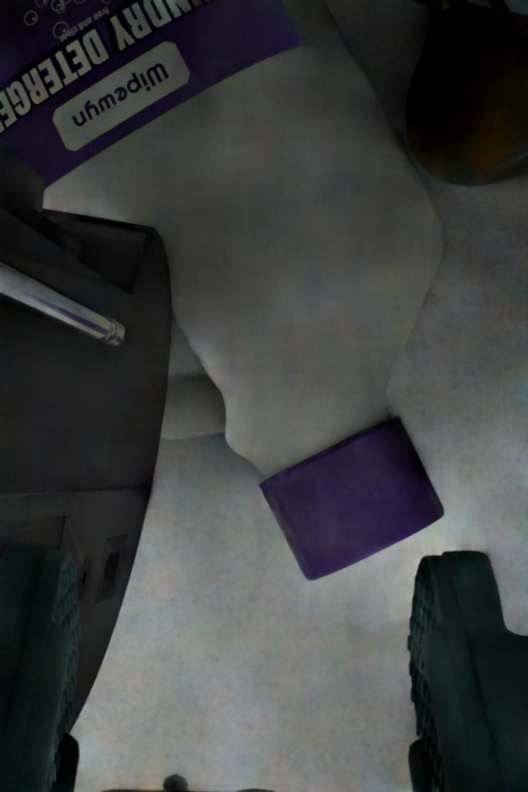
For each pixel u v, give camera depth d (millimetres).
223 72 413
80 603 301
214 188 414
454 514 722
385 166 414
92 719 764
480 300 720
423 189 432
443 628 176
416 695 194
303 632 738
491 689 162
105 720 763
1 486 220
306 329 414
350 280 408
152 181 420
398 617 727
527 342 714
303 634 738
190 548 753
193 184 416
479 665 167
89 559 302
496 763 150
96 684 764
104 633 337
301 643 739
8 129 439
